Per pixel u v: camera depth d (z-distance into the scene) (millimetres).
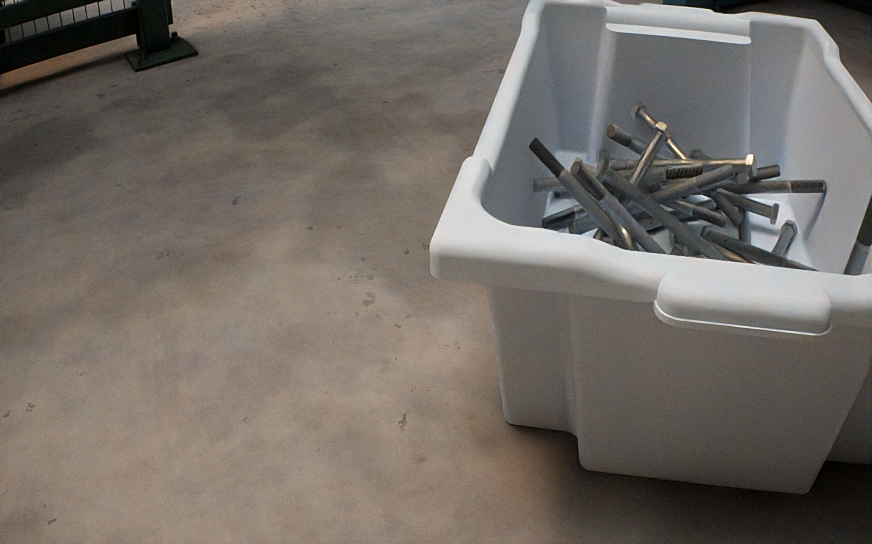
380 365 589
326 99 1072
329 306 656
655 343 425
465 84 1101
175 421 543
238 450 518
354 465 505
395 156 903
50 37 1241
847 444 468
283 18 1466
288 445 521
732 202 730
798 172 752
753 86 806
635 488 477
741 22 778
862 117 583
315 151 925
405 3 1514
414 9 1470
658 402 447
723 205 713
